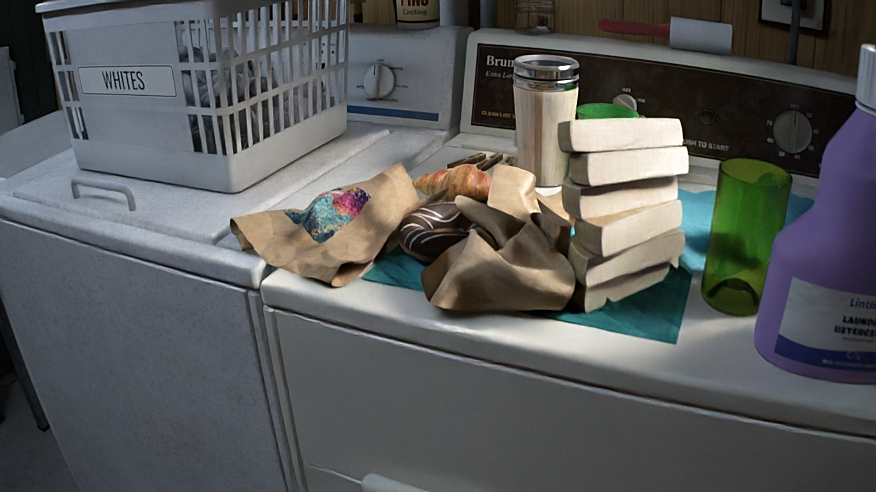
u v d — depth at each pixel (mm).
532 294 621
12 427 1778
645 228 646
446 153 1067
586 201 619
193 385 899
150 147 955
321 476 826
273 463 895
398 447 738
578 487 654
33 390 1725
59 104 1978
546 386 617
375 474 765
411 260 752
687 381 554
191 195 937
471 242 642
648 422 586
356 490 807
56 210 923
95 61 922
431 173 991
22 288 1038
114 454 1135
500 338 621
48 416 1227
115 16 860
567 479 655
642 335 612
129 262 847
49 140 1716
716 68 962
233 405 875
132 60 886
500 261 619
